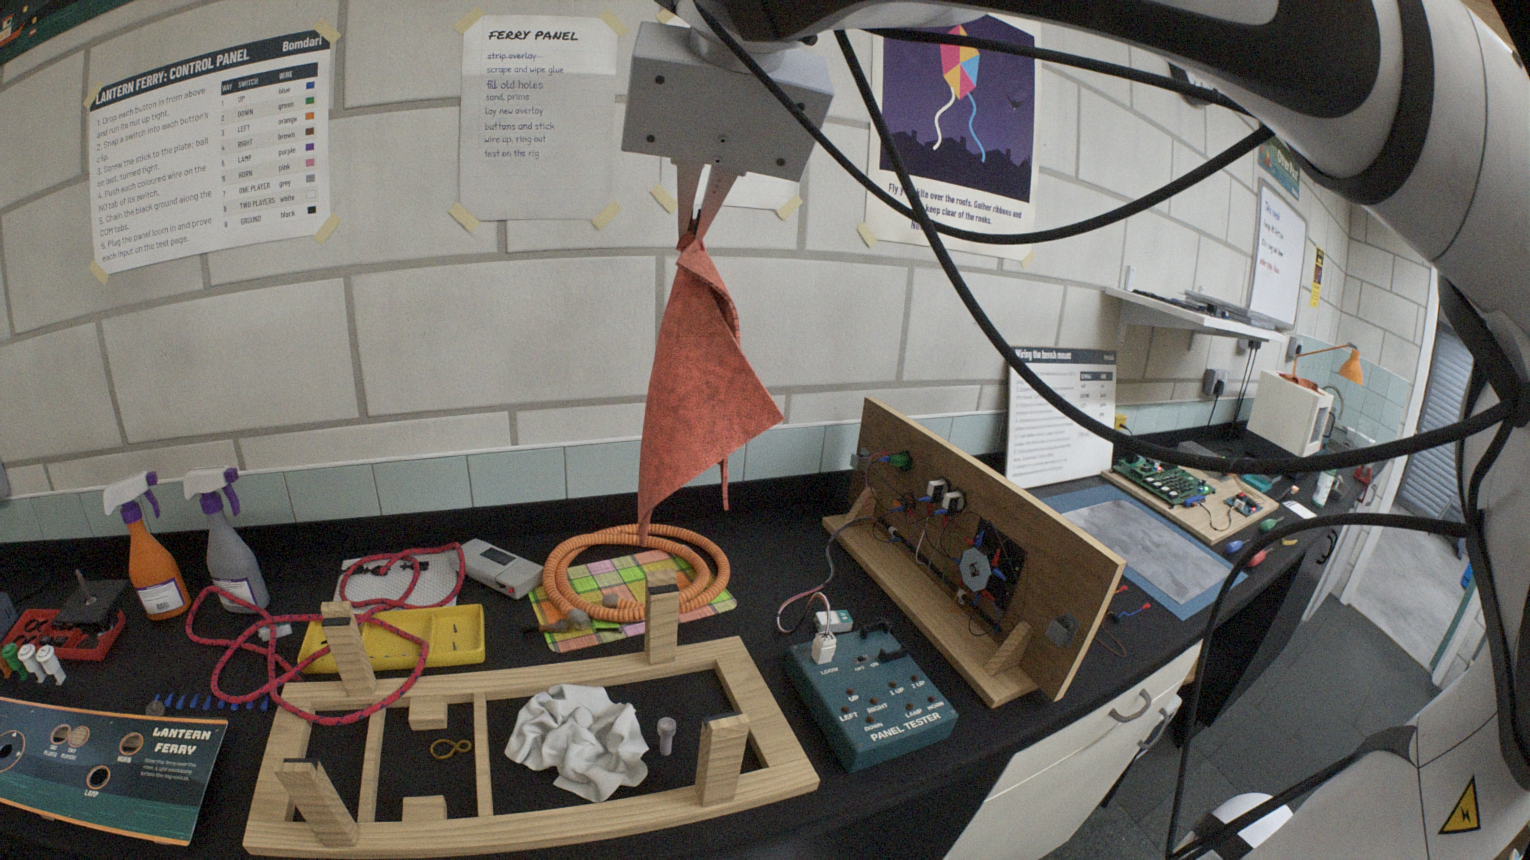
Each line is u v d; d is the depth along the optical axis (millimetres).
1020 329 1043
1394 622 1354
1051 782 716
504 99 688
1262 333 895
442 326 798
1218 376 1275
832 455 1037
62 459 690
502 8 631
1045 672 581
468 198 733
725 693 643
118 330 654
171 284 659
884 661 622
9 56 377
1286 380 1144
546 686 632
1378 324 1362
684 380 513
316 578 806
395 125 668
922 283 949
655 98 337
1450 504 1678
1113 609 727
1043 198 933
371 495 864
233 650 634
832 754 554
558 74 690
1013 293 1004
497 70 668
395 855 422
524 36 655
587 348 864
